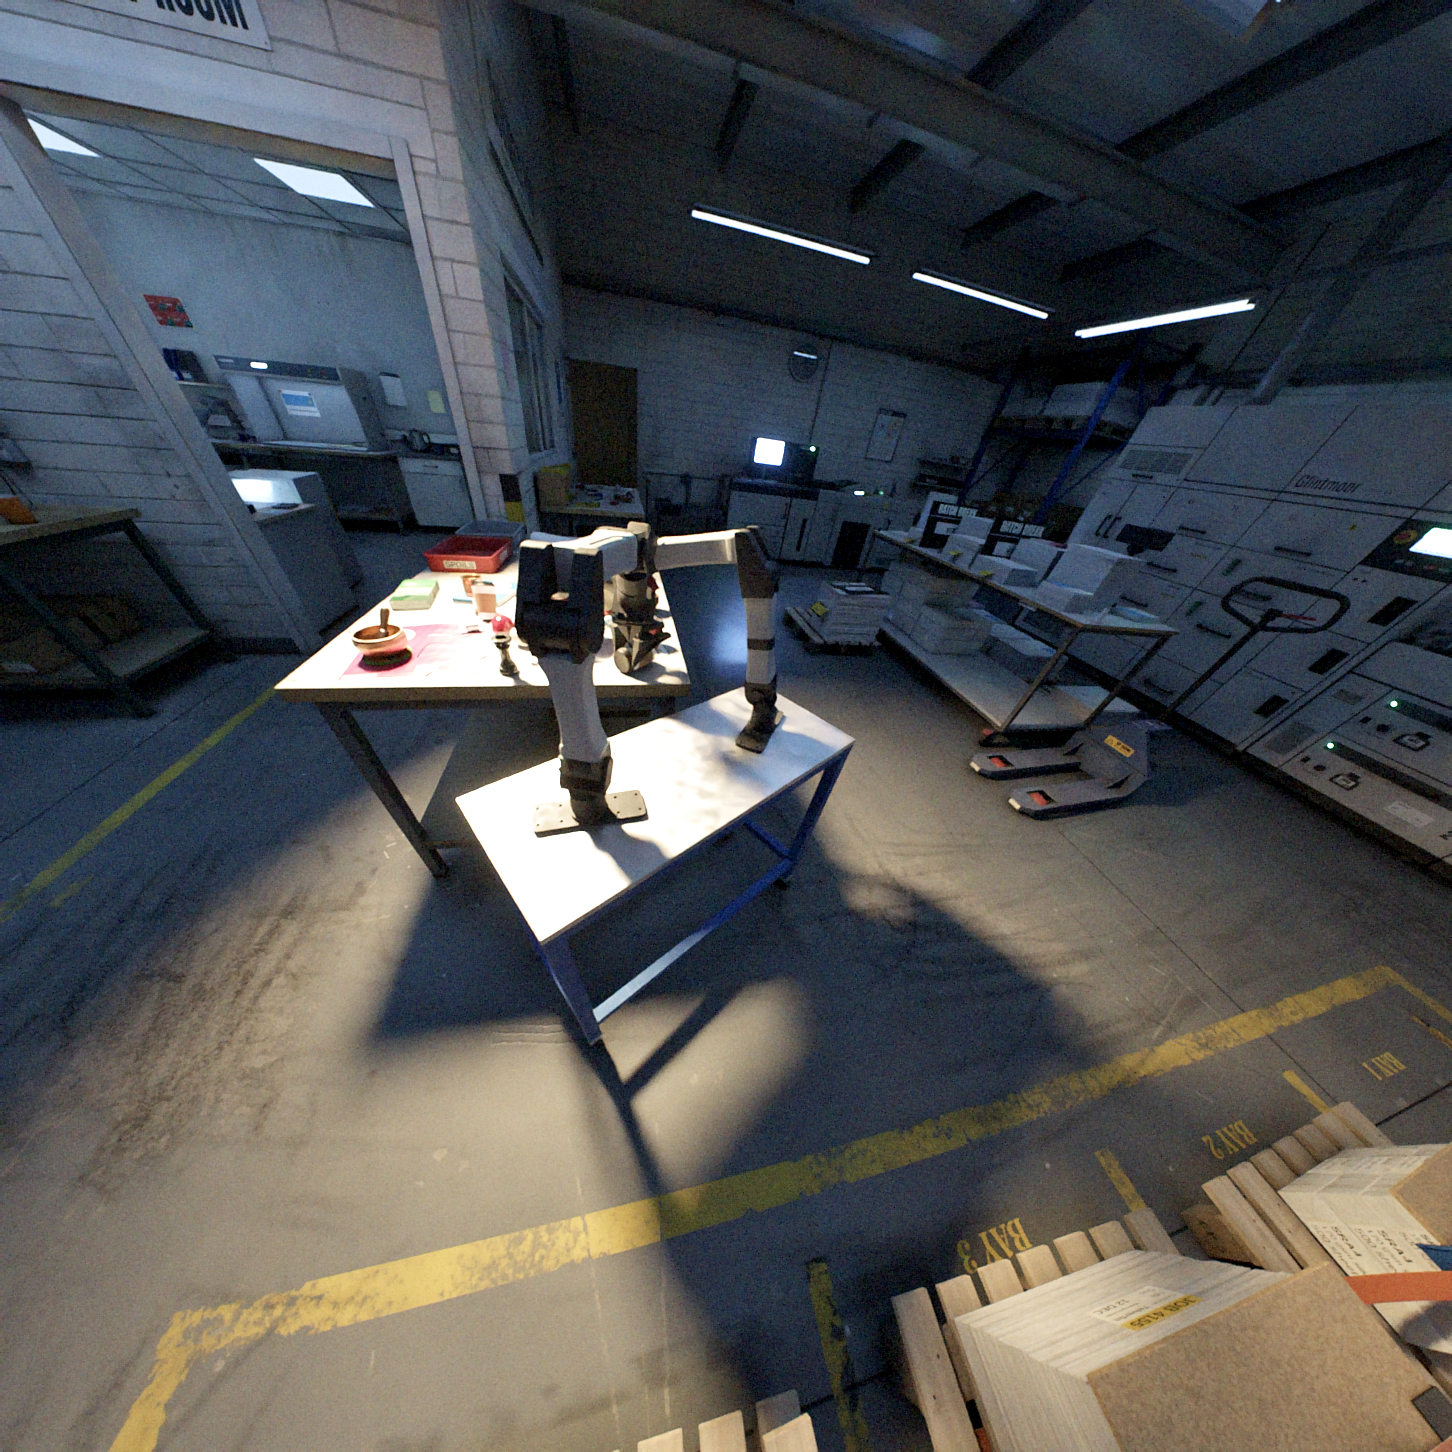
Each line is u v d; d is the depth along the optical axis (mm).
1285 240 3207
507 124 1877
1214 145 2665
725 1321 722
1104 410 4205
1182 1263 665
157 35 1058
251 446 3868
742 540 694
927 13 2175
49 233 1237
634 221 3762
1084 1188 922
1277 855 1975
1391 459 2001
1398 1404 440
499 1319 694
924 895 1552
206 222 3260
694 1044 1084
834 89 2368
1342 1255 756
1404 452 1962
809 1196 871
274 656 2341
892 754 2271
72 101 1109
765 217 2684
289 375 3647
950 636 2965
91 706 1820
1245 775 2583
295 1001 1036
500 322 1789
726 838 1644
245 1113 857
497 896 1349
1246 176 2859
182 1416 578
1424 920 1731
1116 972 1377
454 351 1656
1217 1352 462
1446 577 1877
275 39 1103
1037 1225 865
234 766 1642
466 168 1370
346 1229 751
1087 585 2024
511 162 1950
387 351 4049
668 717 990
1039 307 3291
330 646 937
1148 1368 449
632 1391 652
